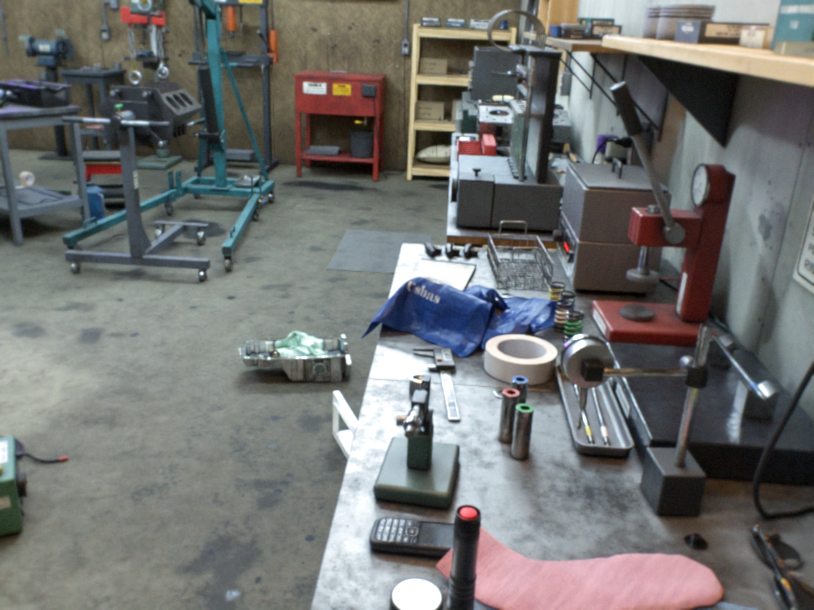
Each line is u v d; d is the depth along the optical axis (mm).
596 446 965
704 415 988
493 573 743
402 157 7314
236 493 2357
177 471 2456
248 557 2086
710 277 1318
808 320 1133
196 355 3277
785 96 1261
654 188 1236
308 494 2367
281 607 1917
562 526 837
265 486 2397
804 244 1151
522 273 1664
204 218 5406
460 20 6564
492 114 3299
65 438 2616
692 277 1319
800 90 1209
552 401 1112
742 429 958
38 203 4726
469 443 992
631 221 1328
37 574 1996
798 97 1214
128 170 3945
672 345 1312
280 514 2268
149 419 2756
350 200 6116
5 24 7120
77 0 6997
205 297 3936
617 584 736
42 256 4453
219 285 4115
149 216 5393
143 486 2373
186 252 4642
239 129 7324
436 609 683
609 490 906
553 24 2359
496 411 1076
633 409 1014
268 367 3195
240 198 6021
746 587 760
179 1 6937
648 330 1308
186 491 2357
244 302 3892
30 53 6854
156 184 6360
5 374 3042
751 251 1356
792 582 770
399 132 7229
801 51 789
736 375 1106
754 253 1343
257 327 3592
